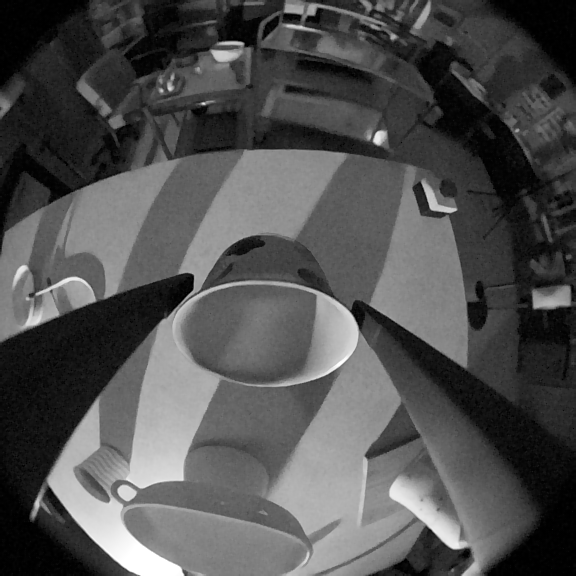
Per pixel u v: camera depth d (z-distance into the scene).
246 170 0.322
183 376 0.268
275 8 0.851
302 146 1.311
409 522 0.265
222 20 0.689
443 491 0.172
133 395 0.249
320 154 0.346
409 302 0.332
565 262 0.784
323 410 0.289
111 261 0.271
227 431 0.265
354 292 0.319
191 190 0.305
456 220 1.452
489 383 1.324
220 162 0.318
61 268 0.249
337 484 0.271
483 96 0.979
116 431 0.230
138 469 0.222
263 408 0.278
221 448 0.251
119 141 1.066
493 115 1.334
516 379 1.421
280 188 0.325
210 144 0.730
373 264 0.330
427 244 0.355
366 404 0.299
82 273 0.258
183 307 0.072
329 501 0.262
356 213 0.338
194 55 0.415
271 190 0.323
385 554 0.230
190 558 0.085
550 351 0.945
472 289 1.082
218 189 0.311
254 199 0.317
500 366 1.373
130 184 0.290
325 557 0.222
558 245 0.992
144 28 0.597
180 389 0.264
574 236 0.709
